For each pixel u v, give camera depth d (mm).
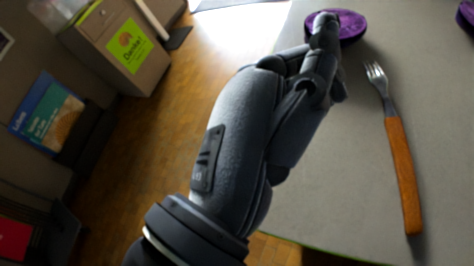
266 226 212
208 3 2191
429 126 190
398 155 182
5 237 780
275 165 113
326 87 111
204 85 1521
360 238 172
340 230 183
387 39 264
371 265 675
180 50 1890
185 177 1203
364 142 214
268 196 112
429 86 209
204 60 1671
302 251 808
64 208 1264
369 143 211
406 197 162
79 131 1468
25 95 1148
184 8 2338
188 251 91
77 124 1447
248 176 107
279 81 121
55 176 1410
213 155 120
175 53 1897
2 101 1005
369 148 209
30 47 1115
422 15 258
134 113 1686
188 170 1219
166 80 1733
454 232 133
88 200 1418
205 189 116
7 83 1018
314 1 363
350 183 201
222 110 134
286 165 112
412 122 201
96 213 1325
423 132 191
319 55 119
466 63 196
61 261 1045
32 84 1182
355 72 259
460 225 133
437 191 159
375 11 297
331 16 125
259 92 117
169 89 1655
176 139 1369
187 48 1861
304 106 112
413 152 187
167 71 1796
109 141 1645
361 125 224
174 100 1565
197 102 1461
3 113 1021
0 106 996
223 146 118
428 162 176
